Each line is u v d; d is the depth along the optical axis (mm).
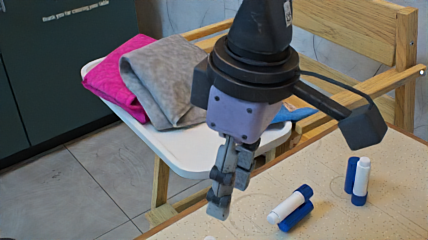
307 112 776
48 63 1754
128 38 1922
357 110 333
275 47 321
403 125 961
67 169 1878
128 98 761
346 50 1291
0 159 1873
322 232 567
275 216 541
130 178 1815
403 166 660
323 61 1375
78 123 1944
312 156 687
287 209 550
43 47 1716
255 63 326
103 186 1784
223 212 406
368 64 1249
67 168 1883
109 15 1826
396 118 968
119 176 1828
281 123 762
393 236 557
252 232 572
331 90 1107
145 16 2157
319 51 1373
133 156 1929
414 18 846
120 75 783
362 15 928
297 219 569
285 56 338
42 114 1826
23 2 1607
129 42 893
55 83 1805
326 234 564
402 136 717
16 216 1672
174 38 863
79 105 1911
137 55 777
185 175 667
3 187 1805
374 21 910
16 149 1820
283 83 336
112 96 777
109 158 1925
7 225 1638
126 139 2029
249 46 320
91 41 1825
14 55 1663
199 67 361
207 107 374
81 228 1610
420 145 697
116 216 1650
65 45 1766
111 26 1851
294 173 658
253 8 305
